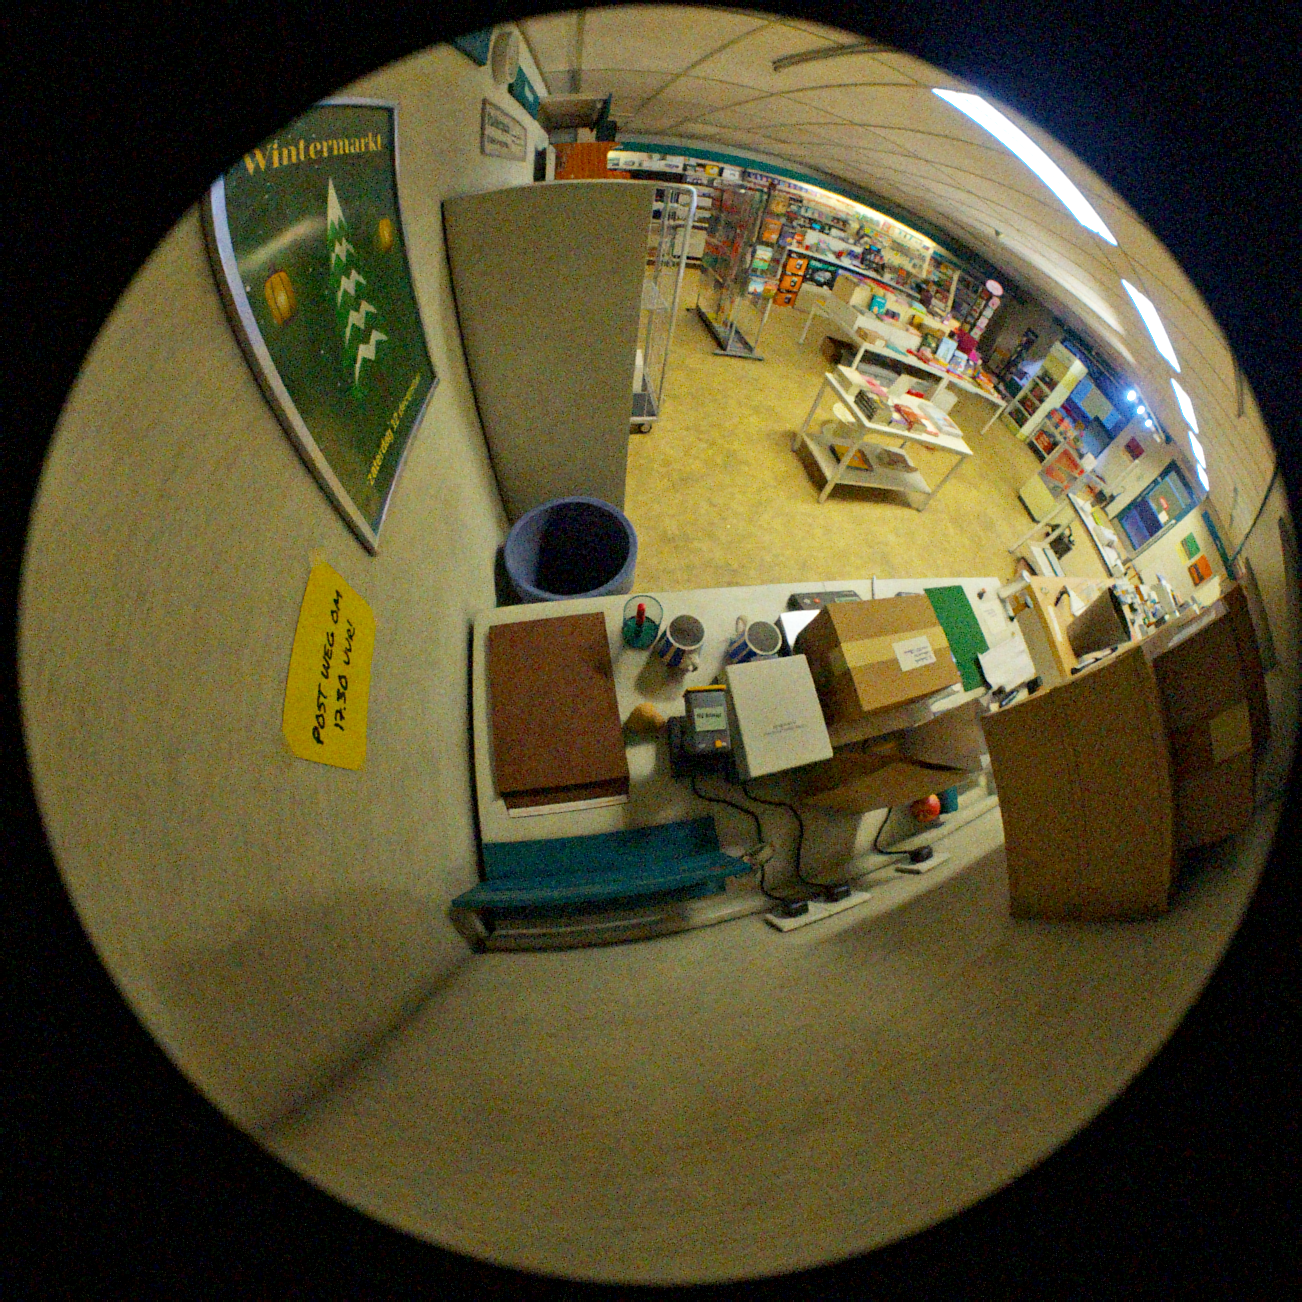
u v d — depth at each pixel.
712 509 2.257
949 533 2.556
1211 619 0.086
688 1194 0.055
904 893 0.481
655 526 2.152
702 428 2.582
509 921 0.603
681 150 2.455
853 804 0.707
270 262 0.092
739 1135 0.109
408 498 0.535
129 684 0.073
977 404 4.186
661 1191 0.059
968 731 0.613
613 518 1.243
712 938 0.525
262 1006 0.084
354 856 0.295
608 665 0.816
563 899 0.476
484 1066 0.193
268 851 0.176
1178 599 1.786
